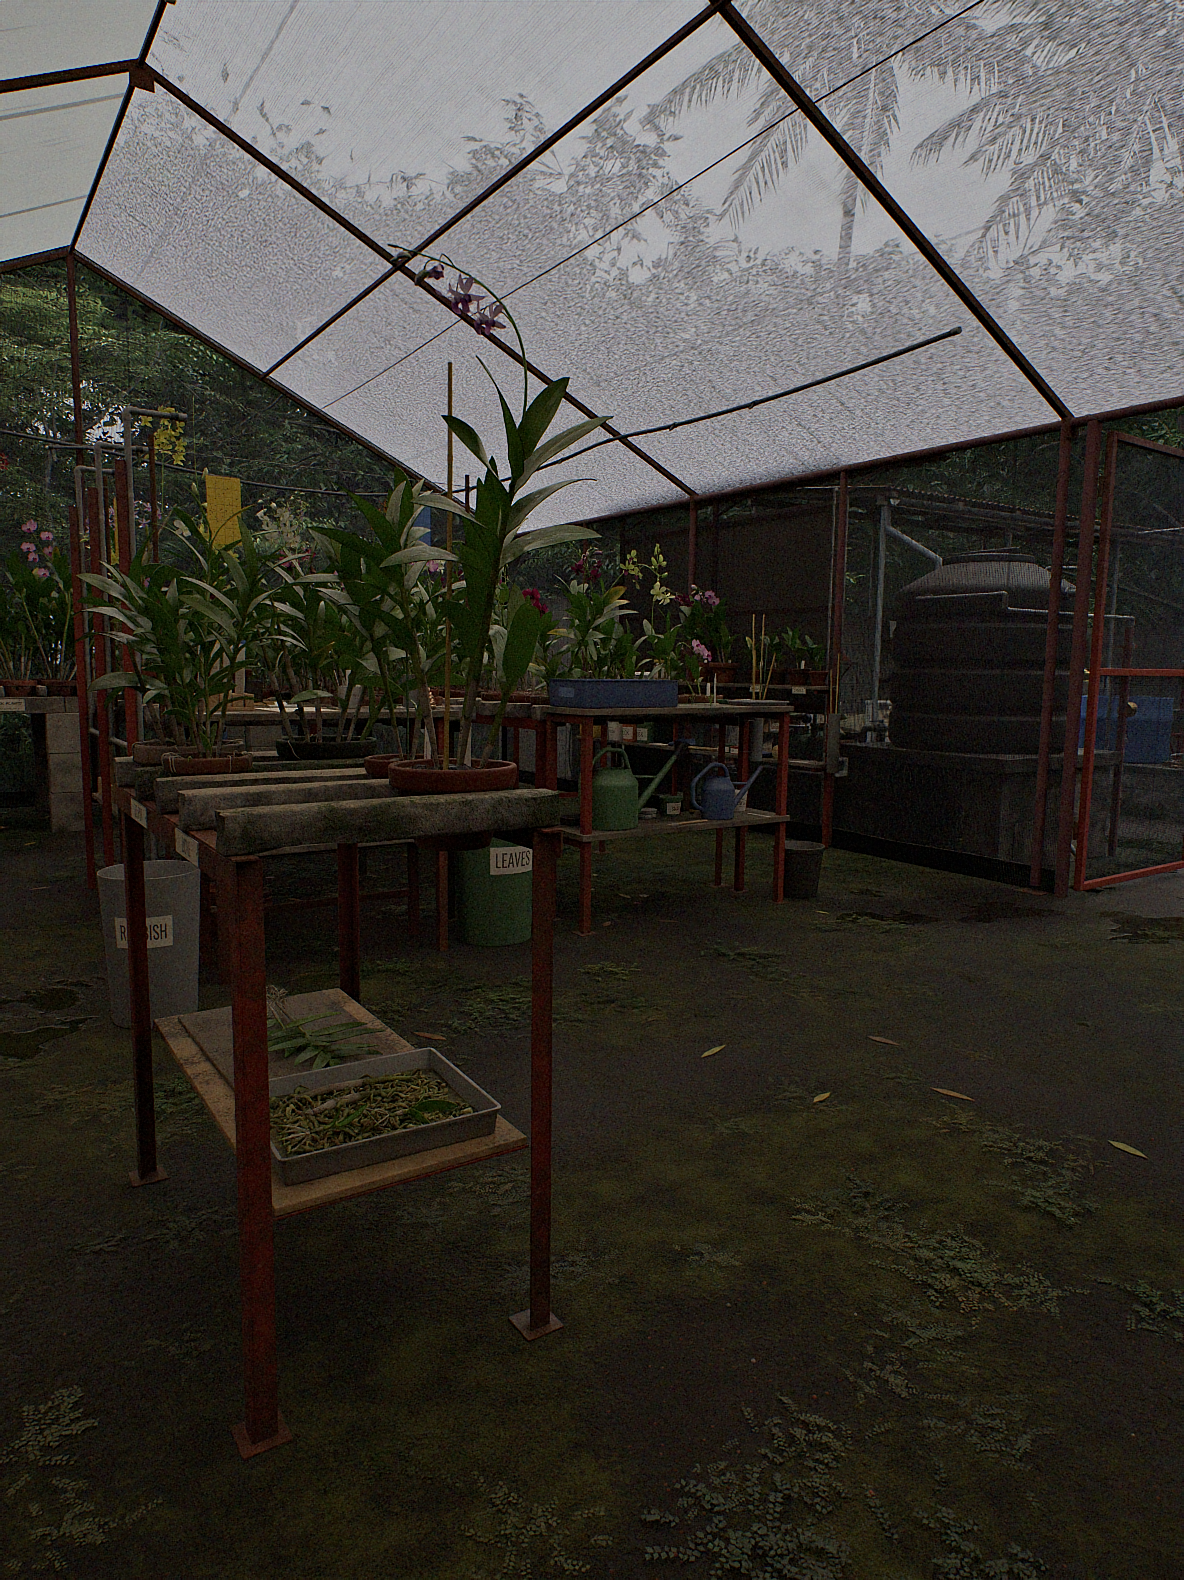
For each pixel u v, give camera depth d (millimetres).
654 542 6633
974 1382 1345
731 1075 2348
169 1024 1810
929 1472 1193
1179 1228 1724
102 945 3345
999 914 3934
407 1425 1255
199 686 1576
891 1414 1285
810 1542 1095
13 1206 1747
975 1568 1066
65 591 5568
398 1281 1549
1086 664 12623
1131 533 4188
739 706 3870
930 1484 1175
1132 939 3590
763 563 5669
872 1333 1441
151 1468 1185
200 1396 1301
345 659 1529
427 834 1257
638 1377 1347
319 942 3392
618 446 5926
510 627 1299
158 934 2562
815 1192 1816
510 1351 1394
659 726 6558
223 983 2949
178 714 1589
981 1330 1451
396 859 4877
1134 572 25109
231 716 2859
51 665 5708
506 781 1366
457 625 1365
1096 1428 1266
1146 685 4400
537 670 3757
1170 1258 1634
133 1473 1177
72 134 4692
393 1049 1683
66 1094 2191
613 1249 1640
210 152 4685
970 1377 1354
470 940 3414
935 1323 1465
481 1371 1353
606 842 5394
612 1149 1979
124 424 3040
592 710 3457
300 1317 1460
